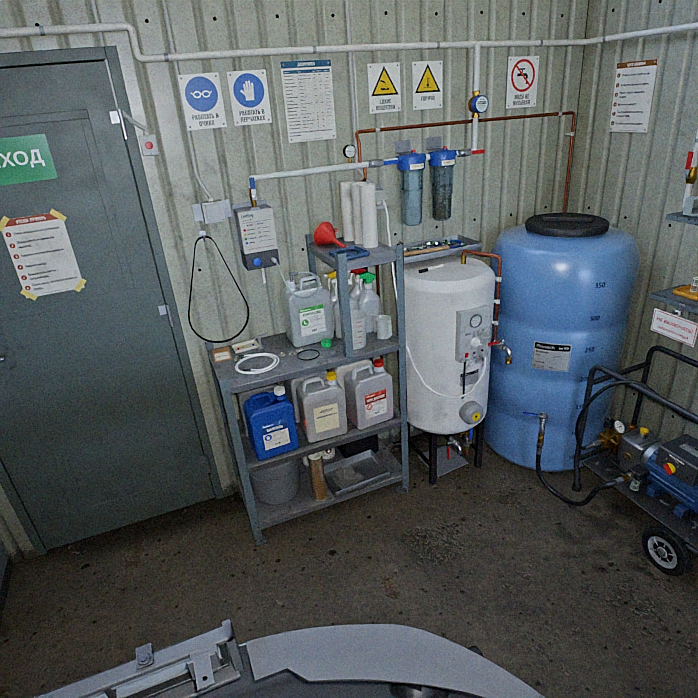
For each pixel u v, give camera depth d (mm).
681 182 2074
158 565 2202
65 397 2058
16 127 1637
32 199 1738
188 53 1702
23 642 1895
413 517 2355
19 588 2128
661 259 2248
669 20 1958
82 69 1645
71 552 2299
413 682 728
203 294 2112
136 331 2067
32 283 1842
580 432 2306
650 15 2013
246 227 1964
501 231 2600
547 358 2262
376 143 2151
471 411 2251
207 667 641
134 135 1779
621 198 2380
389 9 1945
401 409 2272
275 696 898
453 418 2325
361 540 2255
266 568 2151
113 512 2359
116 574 2170
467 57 2159
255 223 1972
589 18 2280
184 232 1983
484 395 2371
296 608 1965
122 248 1917
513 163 2453
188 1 1681
